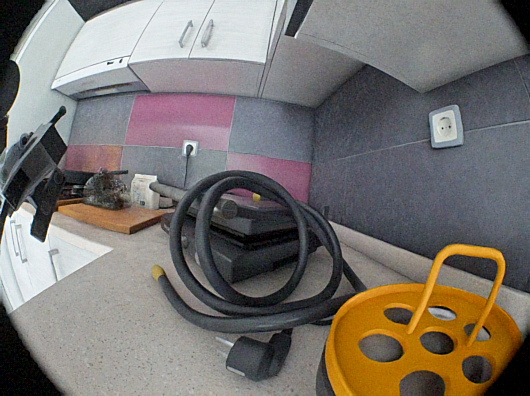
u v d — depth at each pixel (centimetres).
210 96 87.9
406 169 35.8
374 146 48.4
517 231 8.0
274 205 37.4
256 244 29.9
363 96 53.2
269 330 12.1
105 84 61.0
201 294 16.4
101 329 8.8
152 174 83.8
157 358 9.1
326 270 35.0
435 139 26.3
